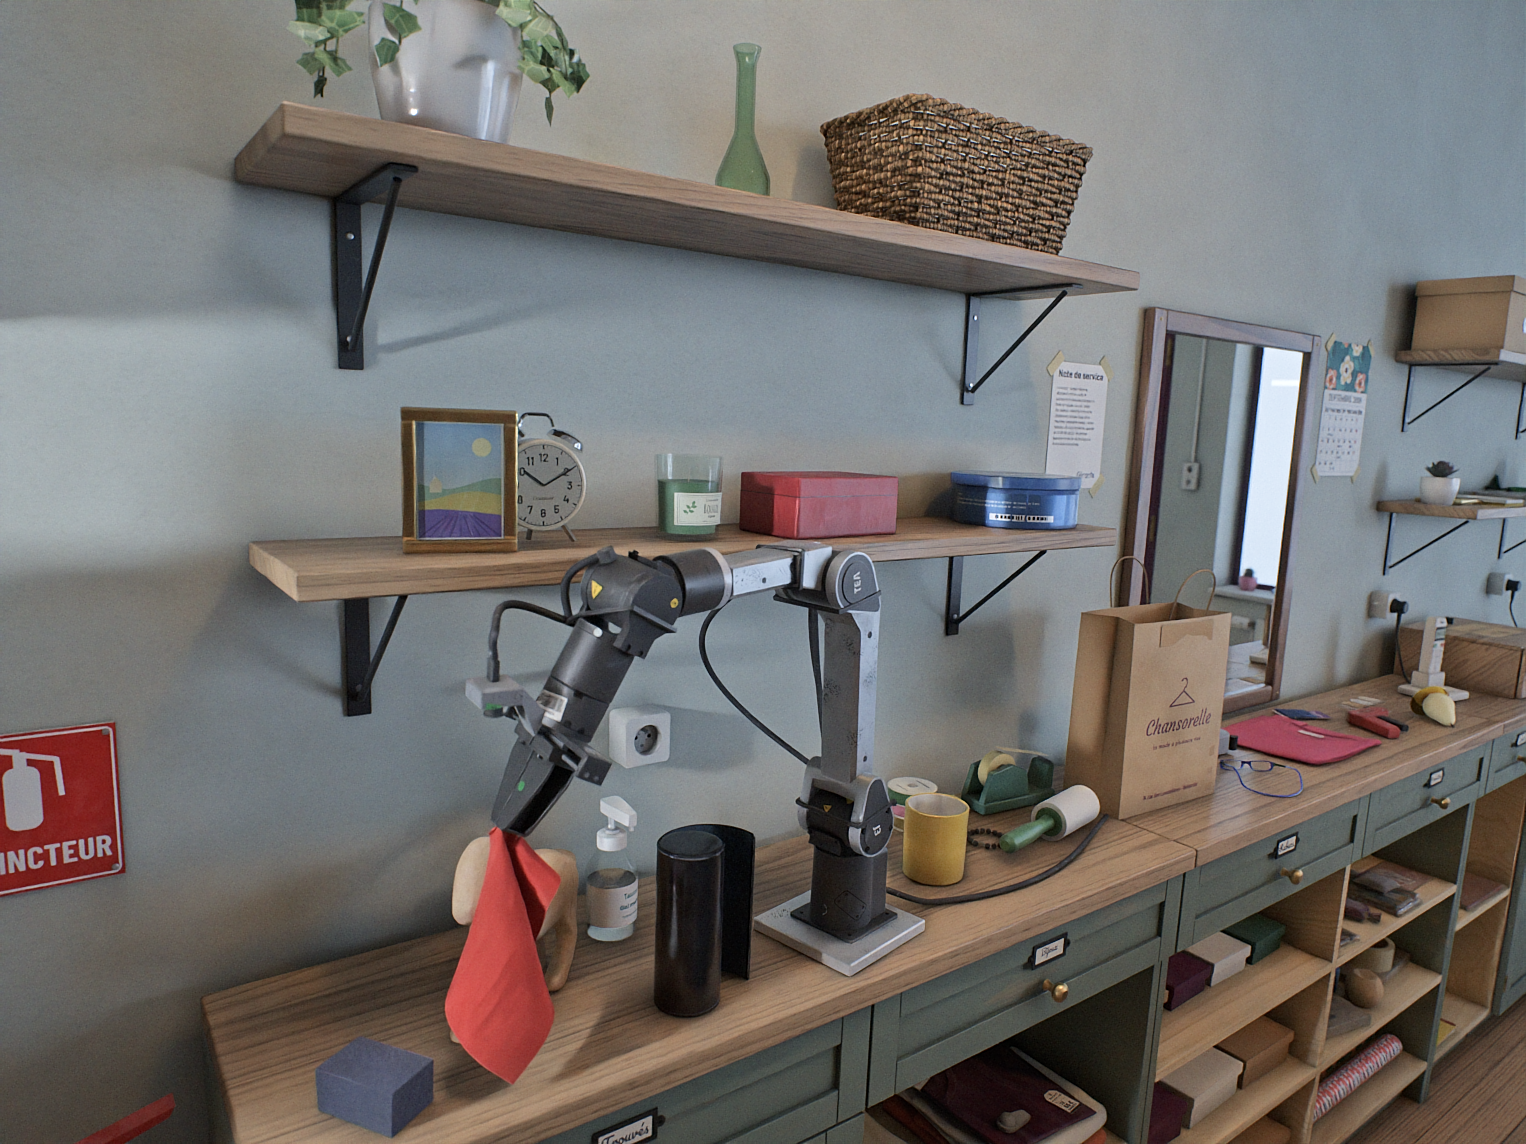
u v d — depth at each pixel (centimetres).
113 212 86.9
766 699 138.5
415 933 113.3
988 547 128.1
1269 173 193.9
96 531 89.7
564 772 83.5
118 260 87.7
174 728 95.7
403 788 110.0
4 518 85.5
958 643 160.2
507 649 114.9
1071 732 157.2
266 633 99.4
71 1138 95.4
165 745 95.5
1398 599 248.7
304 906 105.5
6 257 83.0
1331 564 233.2
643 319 118.9
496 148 84.2
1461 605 285.7
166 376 91.1
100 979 95.0
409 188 91.9
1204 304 187.1
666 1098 92.2
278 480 98.0
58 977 92.9
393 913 111.4
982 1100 148.1
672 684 129.0
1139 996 147.3
